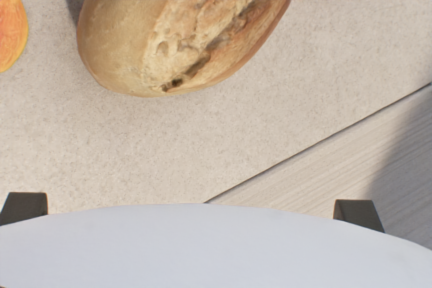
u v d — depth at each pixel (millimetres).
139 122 501
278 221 62
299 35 538
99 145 493
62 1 452
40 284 53
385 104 597
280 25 528
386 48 579
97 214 63
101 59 427
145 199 522
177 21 404
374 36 570
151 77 426
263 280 53
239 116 536
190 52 415
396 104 604
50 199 489
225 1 407
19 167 472
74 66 468
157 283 52
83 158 490
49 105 468
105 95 484
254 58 527
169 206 65
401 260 61
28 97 461
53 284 53
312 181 587
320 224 64
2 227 65
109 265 55
